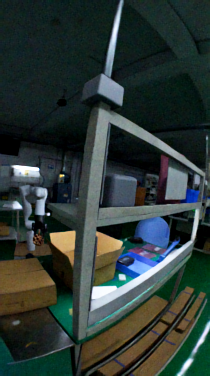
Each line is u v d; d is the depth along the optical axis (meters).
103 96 0.339
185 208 0.888
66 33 1.334
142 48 1.579
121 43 1.536
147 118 4.138
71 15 1.000
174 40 1.082
